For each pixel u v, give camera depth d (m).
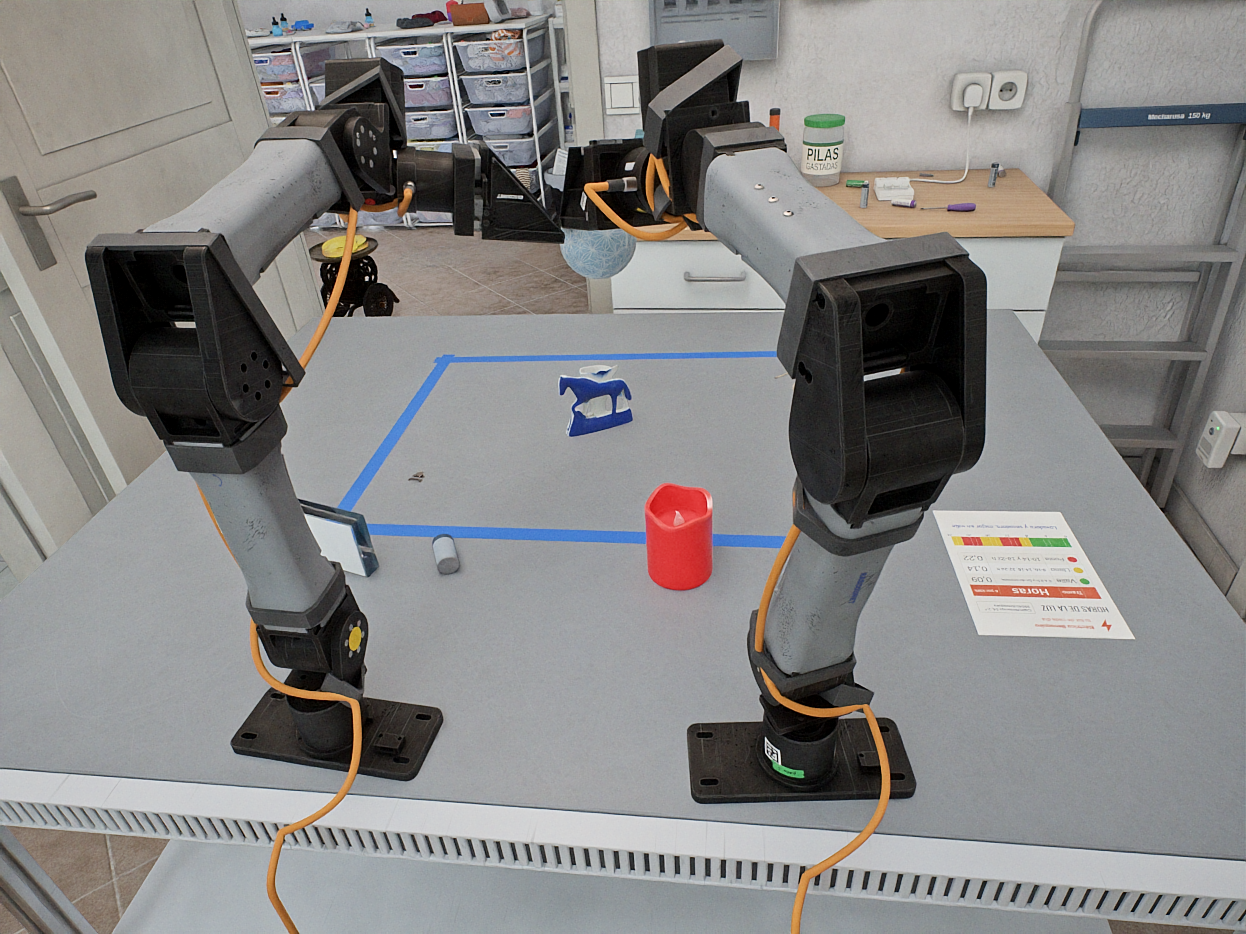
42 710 0.796
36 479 1.611
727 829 0.646
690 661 0.795
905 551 0.913
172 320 0.532
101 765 0.735
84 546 1.024
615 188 0.659
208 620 0.891
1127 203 1.836
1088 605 0.823
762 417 1.187
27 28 1.381
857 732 0.700
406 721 0.742
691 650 0.807
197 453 0.545
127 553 1.005
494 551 0.961
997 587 0.853
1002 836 0.624
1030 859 0.610
